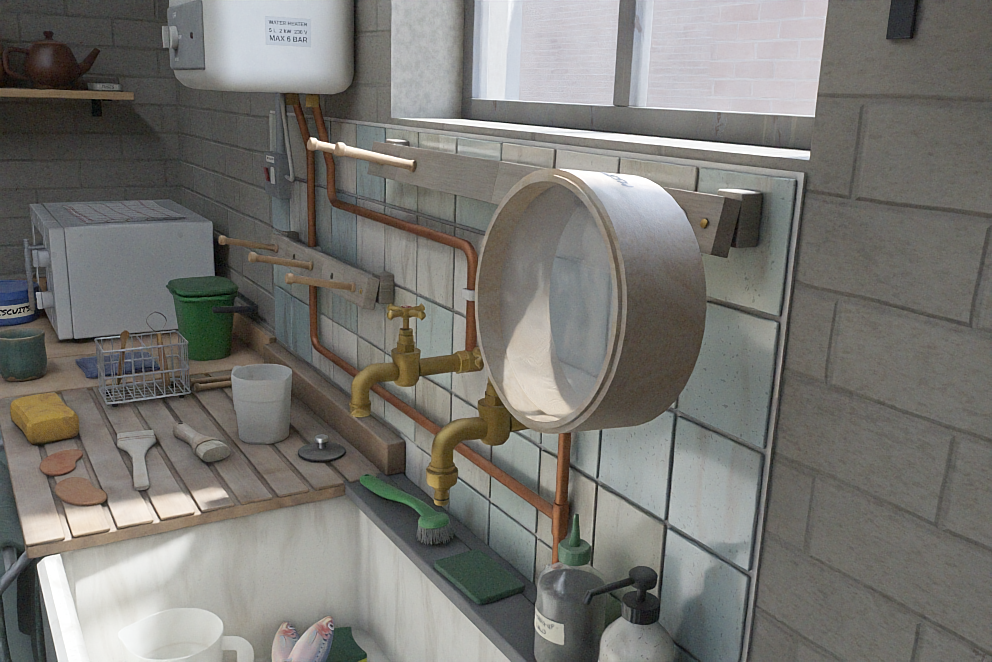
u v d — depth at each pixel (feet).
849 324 2.358
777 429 2.605
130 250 6.966
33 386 5.966
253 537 4.524
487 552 4.032
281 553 4.625
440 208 4.162
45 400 5.214
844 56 2.287
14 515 4.823
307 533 4.673
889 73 2.185
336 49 4.719
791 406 2.552
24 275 8.210
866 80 2.240
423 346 4.470
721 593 2.832
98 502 4.319
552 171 2.349
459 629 3.989
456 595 3.695
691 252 2.239
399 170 4.100
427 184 3.865
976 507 2.110
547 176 2.346
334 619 4.881
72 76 7.556
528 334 2.576
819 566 2.526
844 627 2.474
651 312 2.151
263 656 4.707
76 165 8.212
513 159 3.592
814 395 2.479
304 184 5.683
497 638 3.430
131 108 8.331
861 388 2.347
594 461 3.339
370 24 4.670
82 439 5.091
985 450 2.077
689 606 2.968
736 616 2.786
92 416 5.440
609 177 2.332
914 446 2.232
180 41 4.814
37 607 4.586
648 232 2.193
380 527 4.319
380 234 4.768
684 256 2.223
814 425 2.489
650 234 2.193
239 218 7.108
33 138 7.988
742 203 2.485
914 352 2.205
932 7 2.075
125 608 4.276
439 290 4.256
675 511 2.979
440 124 4.140
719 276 2.700
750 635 2.774
